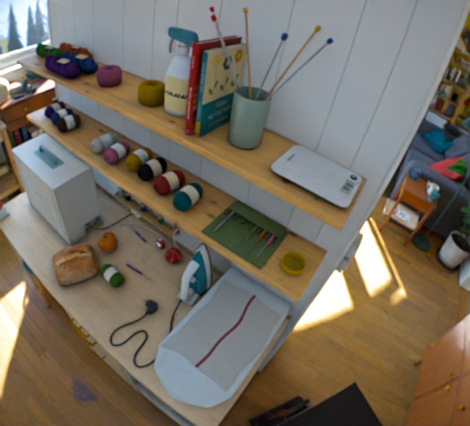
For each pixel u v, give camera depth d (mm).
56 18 1068
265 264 853
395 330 2040
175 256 1294
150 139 1132
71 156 1185
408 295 2299
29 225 1301
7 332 1531
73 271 1100
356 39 566
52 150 1196
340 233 870
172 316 1121
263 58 714
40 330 1611
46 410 1279
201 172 1068
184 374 896
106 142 1078
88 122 1249
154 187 970
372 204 750
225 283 1179
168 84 740
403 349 1925
